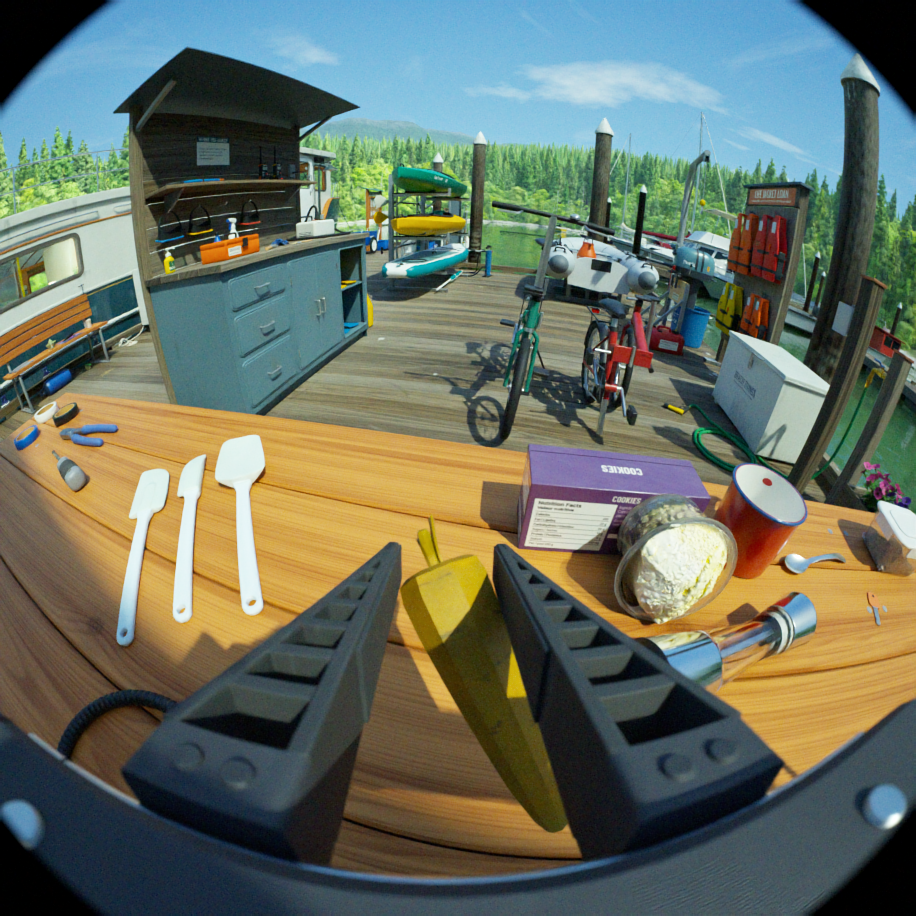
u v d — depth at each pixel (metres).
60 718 0.137
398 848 0.136
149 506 0.331
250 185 1.832
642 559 0.239
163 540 0.309
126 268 3.555
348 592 0.095
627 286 4.232
